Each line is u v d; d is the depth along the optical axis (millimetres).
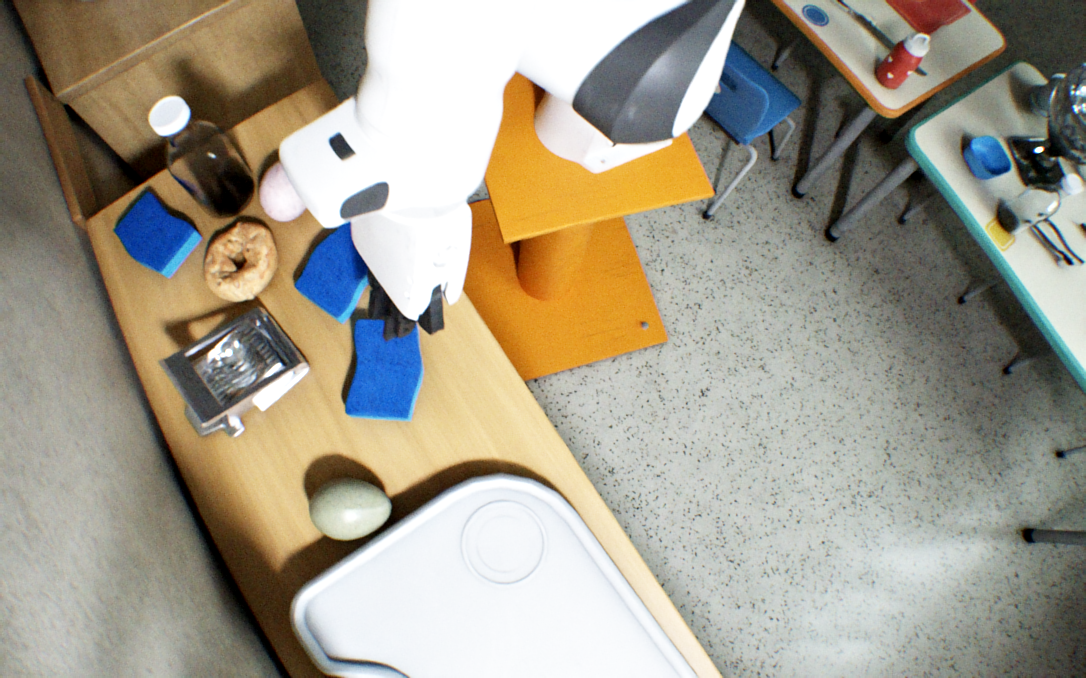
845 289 1566
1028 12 1995
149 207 618
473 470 594
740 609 1327
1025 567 1387
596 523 588
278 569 554
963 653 1317
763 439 1439
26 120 629
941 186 1109
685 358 1481
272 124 685
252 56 923
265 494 572
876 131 1733
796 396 1474
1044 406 1521
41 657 279
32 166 587
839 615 1332
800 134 1698
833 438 1451
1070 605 1366
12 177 530
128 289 618
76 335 516
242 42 882
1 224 469
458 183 348
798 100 1386
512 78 915
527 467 598
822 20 1196
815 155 1681
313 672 529
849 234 1615
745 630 1314
